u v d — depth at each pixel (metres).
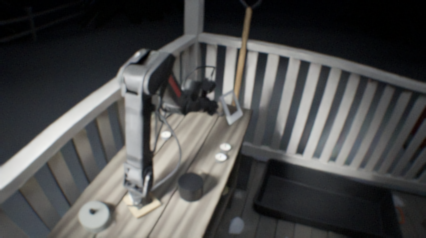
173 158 0.867
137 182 0.611
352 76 1.271
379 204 1.466
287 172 1.697
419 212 1.406
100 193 0.704
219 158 0.862
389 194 1.407
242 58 1.383
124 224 0.623
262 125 1.671
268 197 1.583
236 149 0.923
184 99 0.745
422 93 1.136
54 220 0.635
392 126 1.316
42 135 0.598
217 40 1.427
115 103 0.908
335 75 1.310
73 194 0.727
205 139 0.976
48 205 0.607
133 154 0.587
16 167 0.481
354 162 1.562
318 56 1.277
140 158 0.584
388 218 1.289
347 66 1.231
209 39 1.440
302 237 1.327
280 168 1.708
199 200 0.719
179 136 0.972
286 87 1.464
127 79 0.512
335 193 1.594
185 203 0.706
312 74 1.361
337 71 1.293
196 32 1.434
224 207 1.278
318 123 1.513
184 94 0.729
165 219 0.653
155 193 0.730
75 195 0.738
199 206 0.700
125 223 0.626
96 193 0.702
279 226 1.405
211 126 1.038
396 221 1.203
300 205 1.521
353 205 1.491
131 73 0.509
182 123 1.046
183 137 0.968
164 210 0.692
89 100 0.770
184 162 0.853
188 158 0.871
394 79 1.148
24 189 0.511
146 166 0.621
